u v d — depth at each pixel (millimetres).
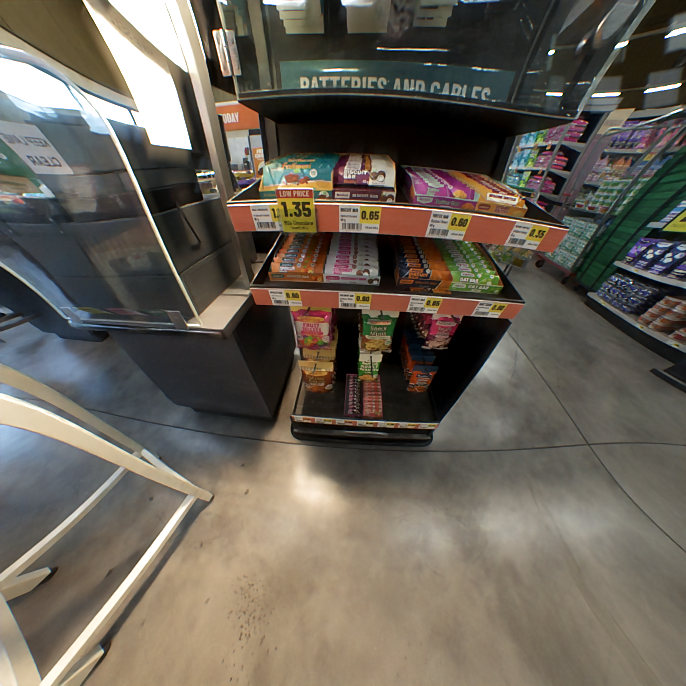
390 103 308
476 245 564
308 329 610
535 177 2731
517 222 302
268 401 871
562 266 2363
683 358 1282
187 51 284
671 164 1463
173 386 813
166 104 279
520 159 2997
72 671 399
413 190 388
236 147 6602
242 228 345
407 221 322
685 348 1262
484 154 481
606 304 1782
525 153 2845
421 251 522
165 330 489
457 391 685
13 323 1063
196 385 787
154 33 247
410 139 479
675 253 1354
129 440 668
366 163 394
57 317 1182
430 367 709
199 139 526
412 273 464
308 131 480
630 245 1664
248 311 661
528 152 2788
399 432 913
